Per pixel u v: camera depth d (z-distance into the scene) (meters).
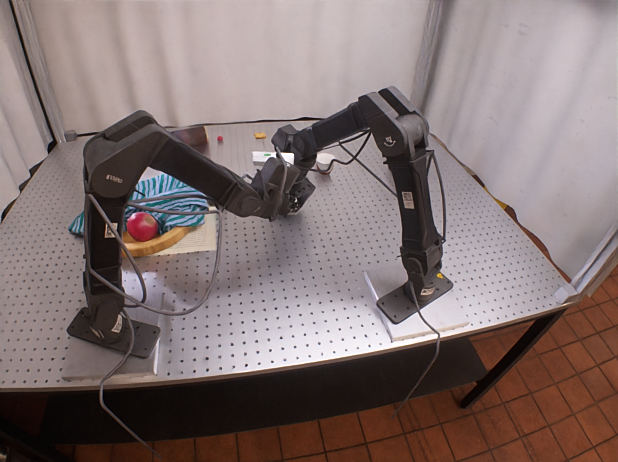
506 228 0.996
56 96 1.226
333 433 1.205
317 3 1.214
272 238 0.916
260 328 0.705
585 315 1.636
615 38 0.622
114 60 1.197
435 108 1.419
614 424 1.170
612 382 1.322
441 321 0.714
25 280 0.749
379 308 0.734
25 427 1.089
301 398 1.092
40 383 0.563
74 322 0.648
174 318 0.709
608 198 0.705
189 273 0.808
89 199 0.461
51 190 1.037
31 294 0.719
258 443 1.164
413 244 0.667
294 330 0.705
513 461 1.099
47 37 1.076
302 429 1.213
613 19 0.616
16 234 0.869
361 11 1.252
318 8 1.226
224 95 1.377
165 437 0.959
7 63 0.944
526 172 0.997
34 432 1.082
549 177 0.887
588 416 1.209
